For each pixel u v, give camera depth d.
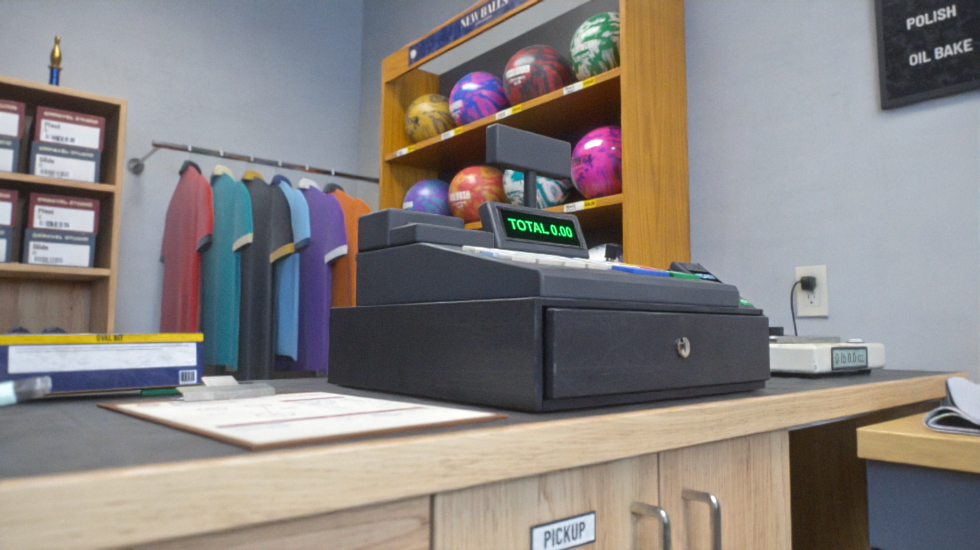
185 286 2.178
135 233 2.566
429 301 0.773
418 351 0.738
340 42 3.200
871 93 1.439
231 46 2.856
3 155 2.026
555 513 0.568
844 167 1.475
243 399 0.672
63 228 2.119
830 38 1.515
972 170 1.285
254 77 2.914
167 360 0.738
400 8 3.008
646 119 1.658
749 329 0.810
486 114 2.177
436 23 2.773
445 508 0.496
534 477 0.555
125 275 2.534
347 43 3.224
